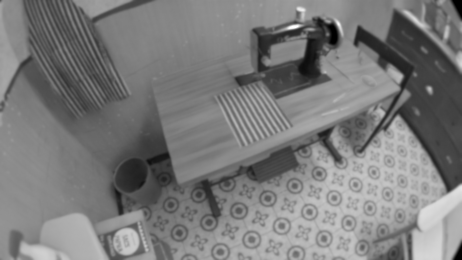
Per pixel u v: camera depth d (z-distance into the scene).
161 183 1.461
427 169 1.253
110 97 0.945
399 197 1.188
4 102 0.481
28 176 0.556
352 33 1.253
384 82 0.814
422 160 1.309
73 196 0.836
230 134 0.724
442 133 1.095
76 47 0.687
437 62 0.962
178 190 1.422
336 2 1.012
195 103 0.821
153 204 1.373
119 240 0.828
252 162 0.781
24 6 0.418
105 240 0.827
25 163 0.560
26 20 0.495
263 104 0.786
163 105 0.832
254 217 1.274
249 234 1.217
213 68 0.937
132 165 1.325
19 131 0.565
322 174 1.389
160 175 1.498
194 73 0.929
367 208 1.198
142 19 0.772
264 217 1.267
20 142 0.558
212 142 0.712
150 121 1.226
